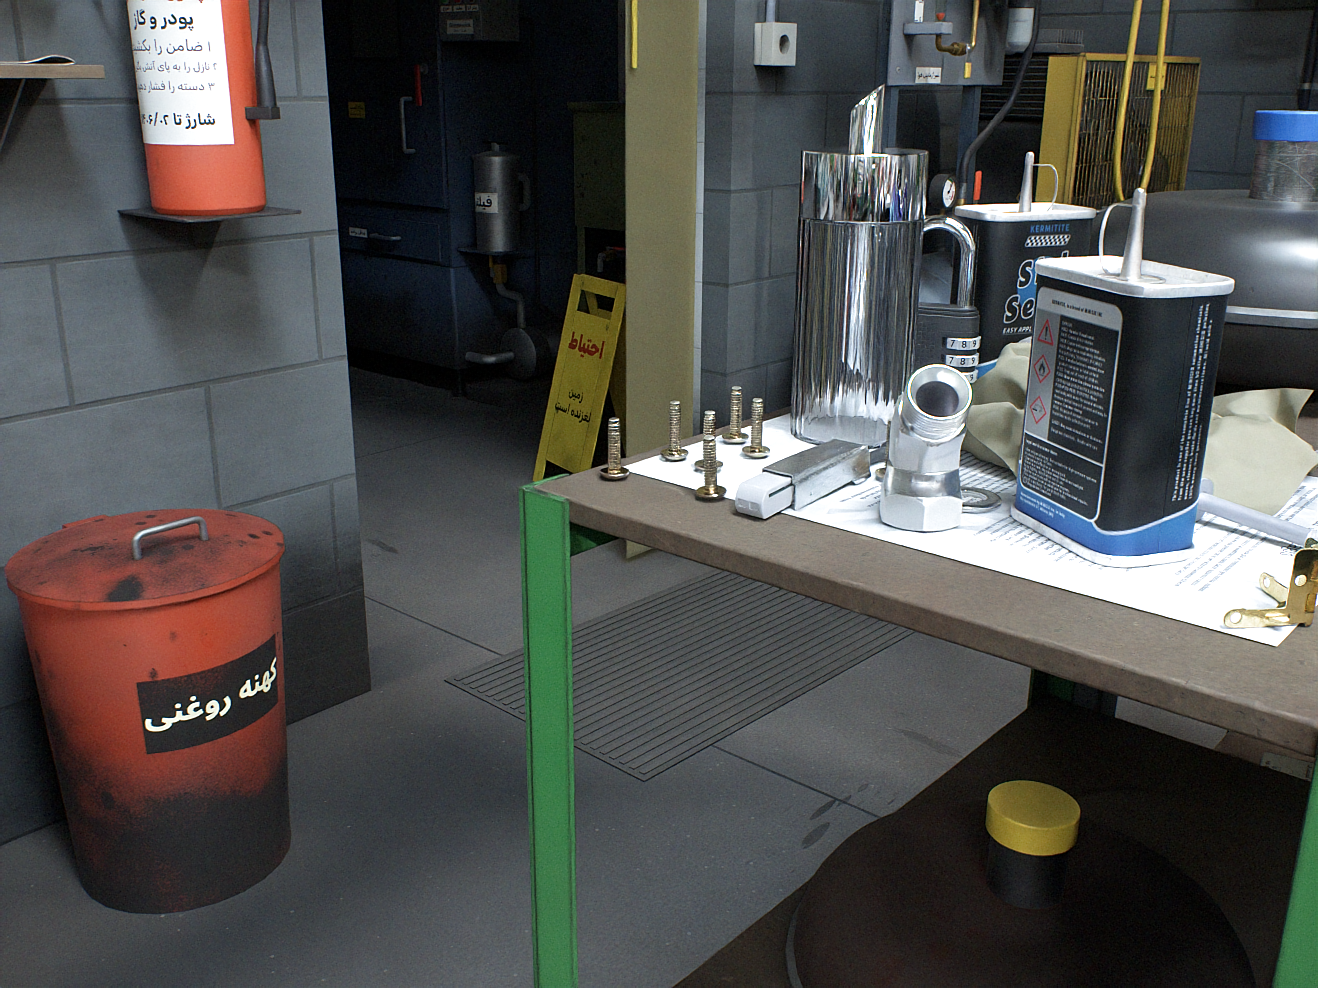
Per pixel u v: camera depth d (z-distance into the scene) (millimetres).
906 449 515
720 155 2707
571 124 4372
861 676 2311
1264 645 422
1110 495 480
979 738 2097
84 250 1703
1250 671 404
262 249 1902
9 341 1654
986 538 516
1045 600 457
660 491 574
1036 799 663
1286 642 424
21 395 1680
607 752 2036
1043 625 436
